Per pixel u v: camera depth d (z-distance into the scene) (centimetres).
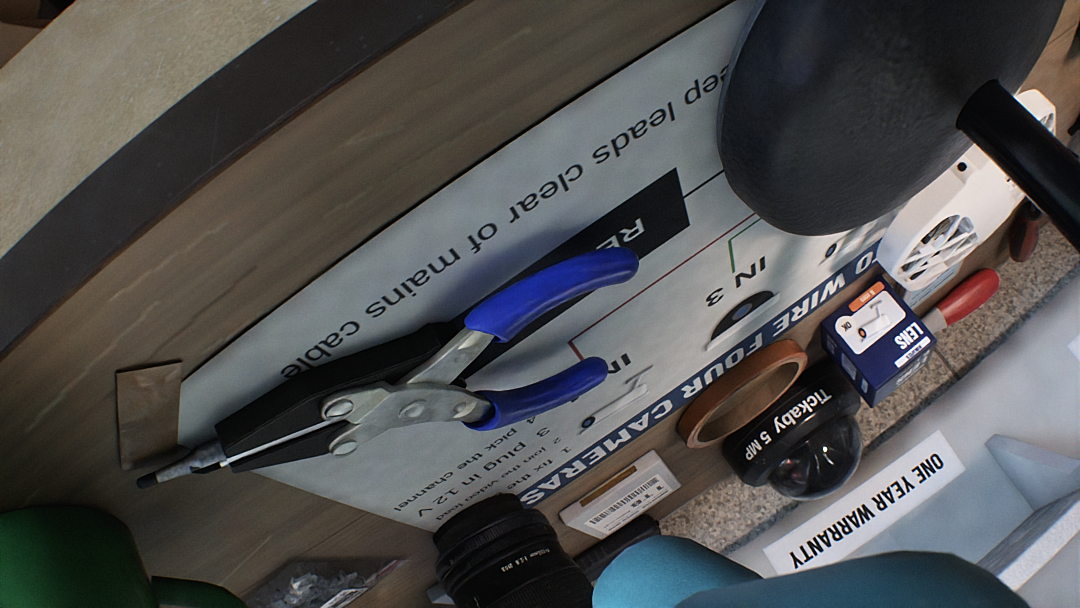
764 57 19.4
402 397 22.8
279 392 21.3
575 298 26.8
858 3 17.3
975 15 18.8
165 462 21.1
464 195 19.6
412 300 21.9
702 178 25.1
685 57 19.8
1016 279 68.3
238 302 18.1
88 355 16.3
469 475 34.3
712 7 18.8
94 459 19.2
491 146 18.8
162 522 23.8
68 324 15.3
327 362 21.9
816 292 40.6
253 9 17.2
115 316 16.0
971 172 31.1
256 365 20.2
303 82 14.8
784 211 23.9
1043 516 51.3
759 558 63.2
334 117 15.5
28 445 17.2
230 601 23.7
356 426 23.2
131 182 15.1
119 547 20.8
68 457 18.5
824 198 23.7
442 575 36.6
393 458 29.0
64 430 17.7
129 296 15.8
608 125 20.4
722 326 36.7
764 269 34.0
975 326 67.7
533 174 20.4
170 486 22.4
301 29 15.6
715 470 62.2
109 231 14.7
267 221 16.6
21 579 17.3
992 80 21.3
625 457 45.2
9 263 15.4
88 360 16.4
